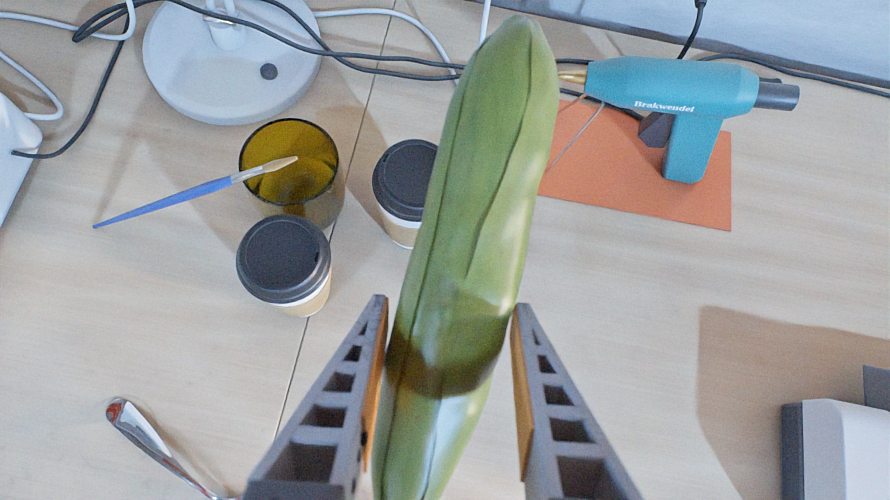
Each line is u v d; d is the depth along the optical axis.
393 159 0.425
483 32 0.505
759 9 0.595
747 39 0.635
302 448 0.129
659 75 0.434
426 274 0.166
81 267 0.490
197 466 0.446
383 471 0.168
